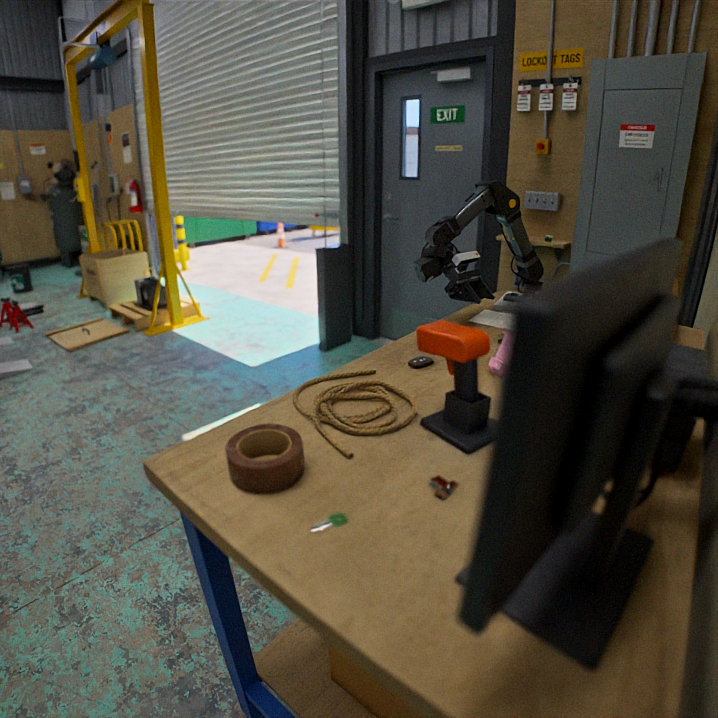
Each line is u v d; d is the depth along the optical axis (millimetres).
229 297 4892
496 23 2272
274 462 594
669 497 560
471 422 708
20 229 6721
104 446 2155
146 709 990
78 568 1416
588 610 396
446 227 1226
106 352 3375
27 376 2934
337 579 465
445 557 492
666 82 1681
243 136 3872
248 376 2970
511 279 2649
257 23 3340
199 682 1073
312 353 3348
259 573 480
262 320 4105
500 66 2285
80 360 3220
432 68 2636
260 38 3371
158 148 3360
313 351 3386
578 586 426
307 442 723
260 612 1306
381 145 3059
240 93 3712
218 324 4007
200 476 633
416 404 841
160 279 3730
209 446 707
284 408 828
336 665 865
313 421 785
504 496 238
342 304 3388
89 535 1572
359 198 3256
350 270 3361
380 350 1098
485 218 2660
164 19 4175
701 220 1927
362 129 3048
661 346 372
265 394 2728
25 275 5353
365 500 590
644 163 1854
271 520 552
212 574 734
